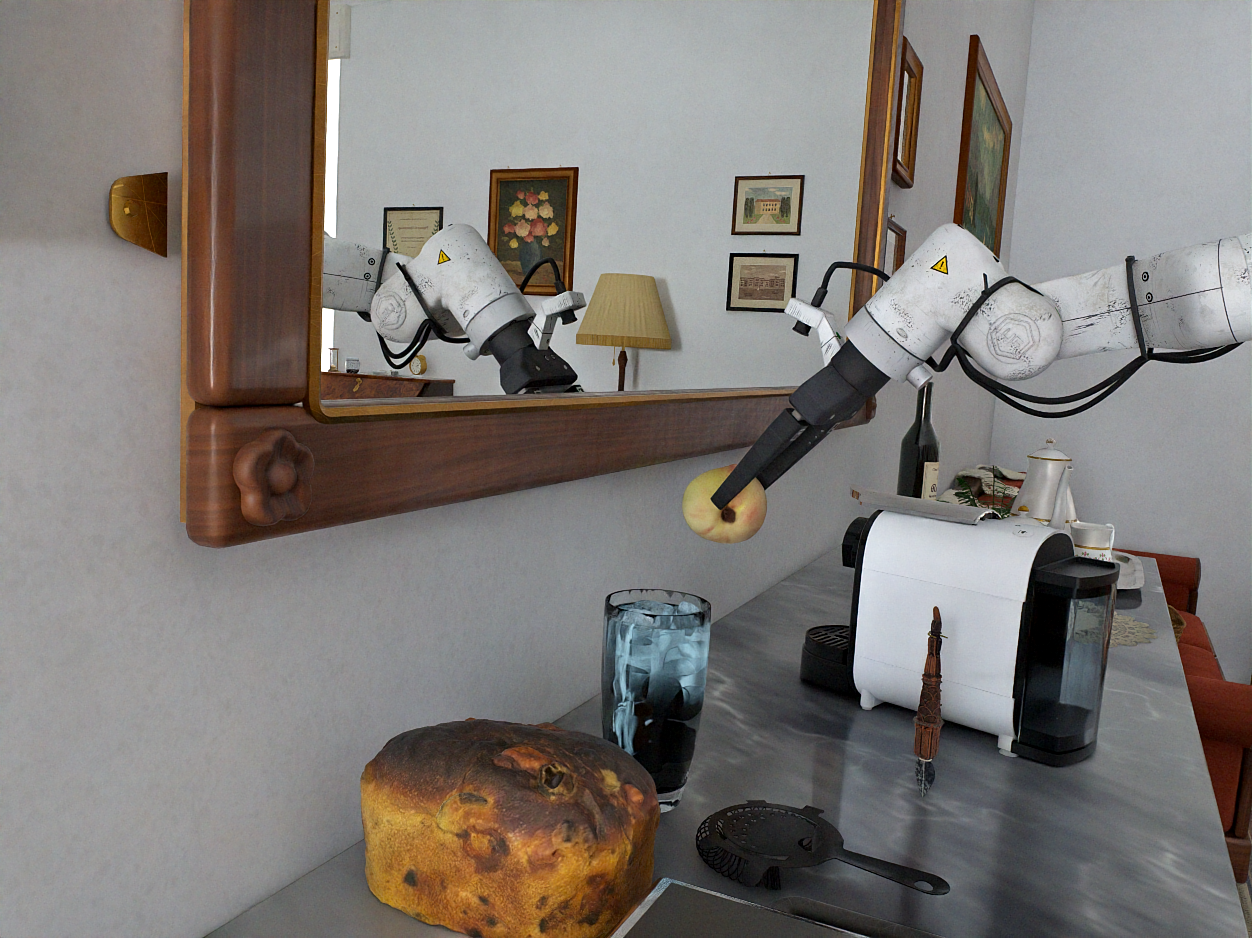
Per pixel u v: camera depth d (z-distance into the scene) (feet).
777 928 1.648
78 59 1.431
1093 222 12.963
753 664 3.571
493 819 1.768
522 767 1.852
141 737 1.652
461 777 1.843
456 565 2.428
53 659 1.495
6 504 1.405
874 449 6.735
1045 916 2.016
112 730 1.600
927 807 2.489
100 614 1.559
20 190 1.376
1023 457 13.576
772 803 2.464
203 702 1.763
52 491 1.466
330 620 2.041
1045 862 2.240
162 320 1.606
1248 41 12.059
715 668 3.501
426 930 1.851
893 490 7.520
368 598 2.142
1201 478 12.678
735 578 4.361
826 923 1.779
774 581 4.909
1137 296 2.855
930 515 3.058
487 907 1.794
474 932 1.817
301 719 1.994
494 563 2.582
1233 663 12.695
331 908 1.904
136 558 1.608
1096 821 2.461
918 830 2.363
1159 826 2.451
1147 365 12.834
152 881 1.702
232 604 1.801
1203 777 2.770
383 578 2.181
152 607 1.646
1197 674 9.324
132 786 1.646
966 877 2.155
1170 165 12.531
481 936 1.815
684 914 1.675
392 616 2.223
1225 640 12.712
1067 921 2.002
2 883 1.456
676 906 1.698
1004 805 2.524
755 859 2.049
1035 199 13.238
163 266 1.597
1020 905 2.053
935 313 2.854
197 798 1.773
